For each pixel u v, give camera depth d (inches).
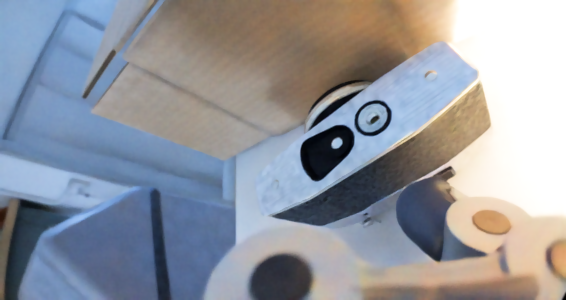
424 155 4.93
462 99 4.01
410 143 4.43
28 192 42.38
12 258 39.64
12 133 31.09
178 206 28.83
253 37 6.36
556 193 4.80
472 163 6.13
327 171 5.08
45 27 39.32
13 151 30.31
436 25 6.29
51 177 37.54
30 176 36.80
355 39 6.62
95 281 18.07
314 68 7.42
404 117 4.33
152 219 25.24
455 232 2.90
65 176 37.53
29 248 42.52
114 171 40.43
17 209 41.94
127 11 7.19
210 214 31.44
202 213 30.65
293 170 5.51
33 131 33.38
